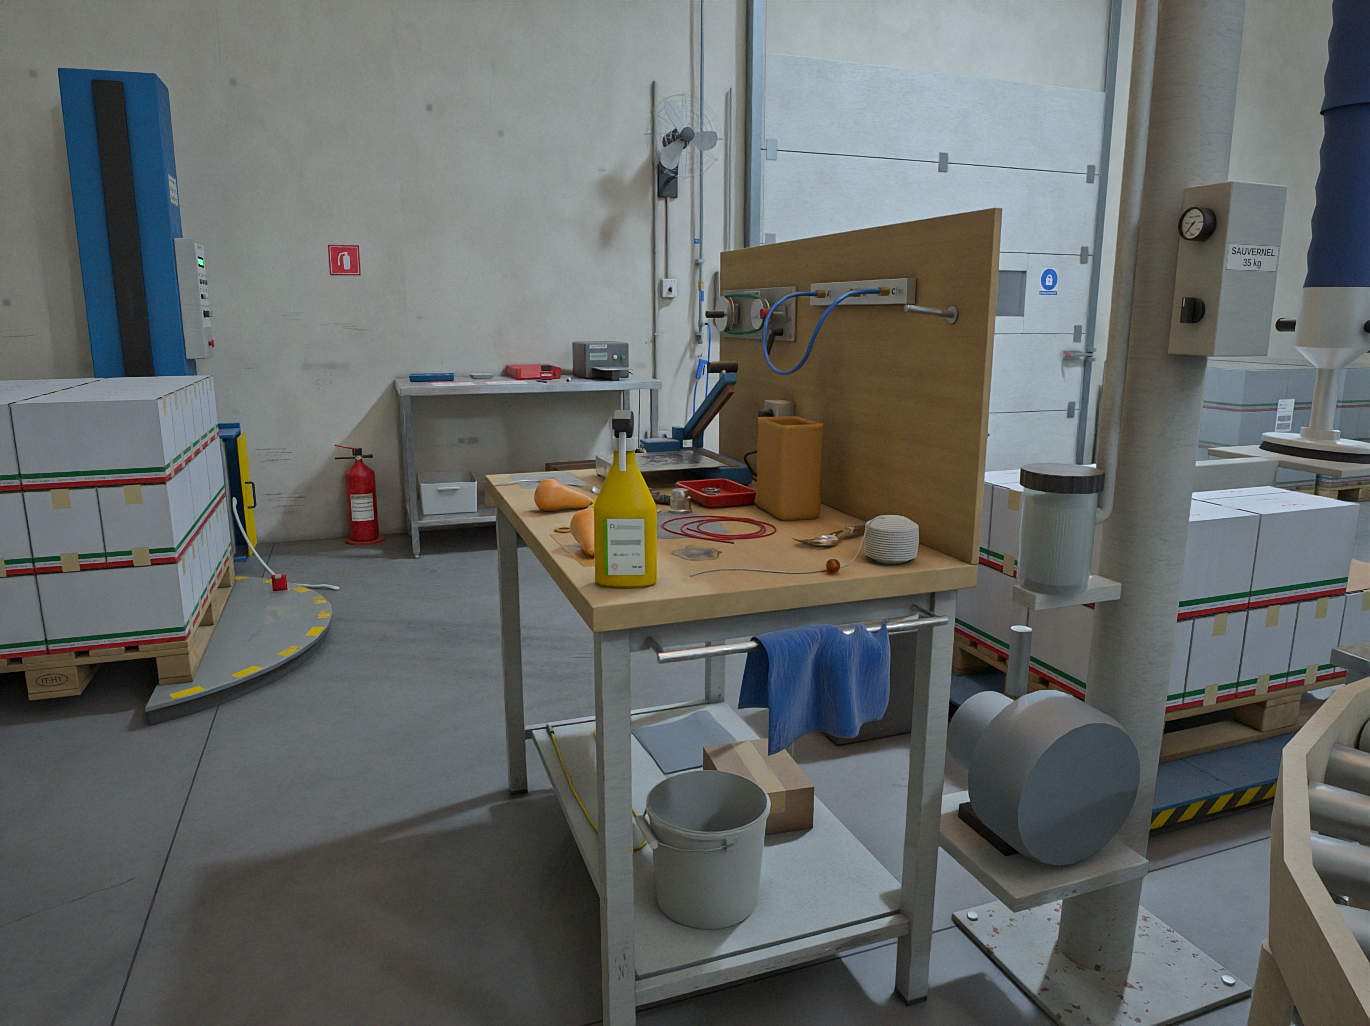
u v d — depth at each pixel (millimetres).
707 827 1789
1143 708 1616
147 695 3032
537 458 5509
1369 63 1533
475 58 4939
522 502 1961
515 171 5131
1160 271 1470
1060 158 6267
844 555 1536
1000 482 2798
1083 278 6538
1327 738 1141
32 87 4282
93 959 1775
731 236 5607
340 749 2667
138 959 1779
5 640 2748
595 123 5228
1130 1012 1632
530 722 2853
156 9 4392
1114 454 1535
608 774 1358
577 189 5269
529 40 5015
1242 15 1391
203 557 3332
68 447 2706
